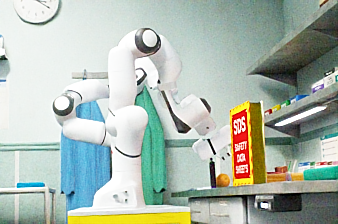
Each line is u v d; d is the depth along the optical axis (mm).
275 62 3218
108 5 3564
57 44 3481
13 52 3436
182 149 3487
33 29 3475
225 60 3615
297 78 3488
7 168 3326
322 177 1606
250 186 1701
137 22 3573
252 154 2079
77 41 3501
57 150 3382
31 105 3402
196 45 3603
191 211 2627
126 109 2155
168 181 3445
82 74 3468
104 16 3550
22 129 3373
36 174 3343
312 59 3176
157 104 3509
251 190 1691
